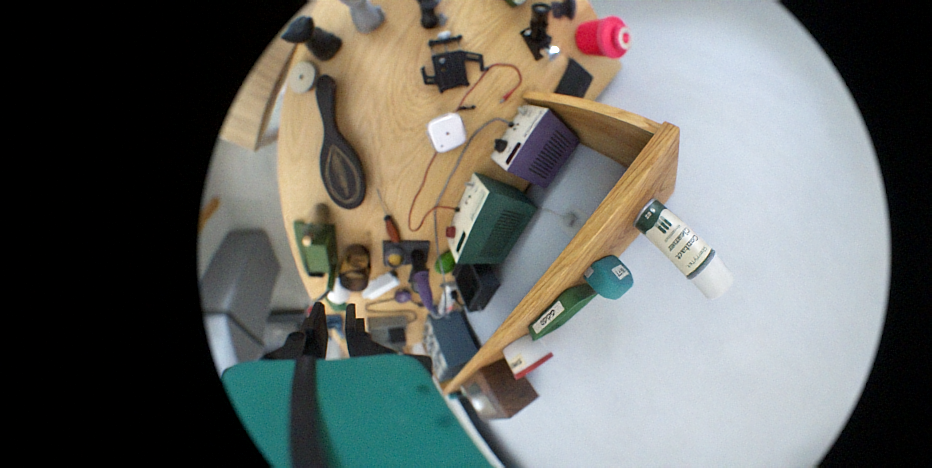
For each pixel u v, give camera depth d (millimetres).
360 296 346
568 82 281
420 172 279
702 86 193
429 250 433
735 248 207
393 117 172
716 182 224
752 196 176
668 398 256
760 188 162
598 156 386
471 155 325
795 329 99
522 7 113
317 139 96
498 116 289
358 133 147
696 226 258
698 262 162
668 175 185
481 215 332
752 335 167
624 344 341
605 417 343
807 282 92
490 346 292
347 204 185
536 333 282
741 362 171
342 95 85
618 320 355
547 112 252
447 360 530
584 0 115
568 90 299
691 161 252
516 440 581
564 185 450
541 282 219
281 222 295
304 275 180
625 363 334
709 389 202
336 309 294
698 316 248
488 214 342
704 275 158
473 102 238
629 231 249
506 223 393
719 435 146
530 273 519
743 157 176
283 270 382
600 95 368
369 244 292
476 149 321
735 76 125
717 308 225
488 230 374
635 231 276
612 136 225
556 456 430
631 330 334
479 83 214
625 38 154
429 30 92
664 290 297
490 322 651
